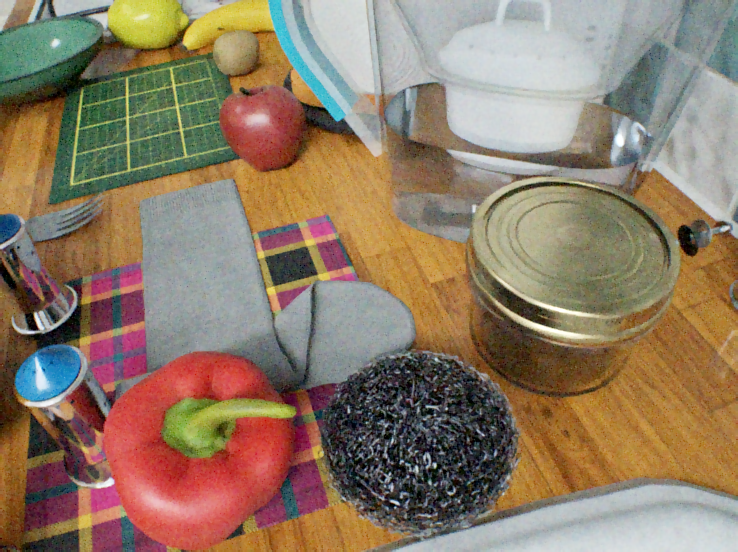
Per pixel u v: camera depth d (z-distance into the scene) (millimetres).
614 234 276
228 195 444
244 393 240
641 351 322
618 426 288
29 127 553
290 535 258
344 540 255
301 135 455
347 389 287
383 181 451
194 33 643
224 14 655
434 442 248
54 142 527
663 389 302
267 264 385
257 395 242
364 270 380
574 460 277
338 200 436
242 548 254
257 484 217
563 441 285
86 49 561
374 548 251
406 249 393
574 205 293
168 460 214
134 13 617
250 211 432
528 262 264
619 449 279
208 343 335
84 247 412
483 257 267
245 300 359
